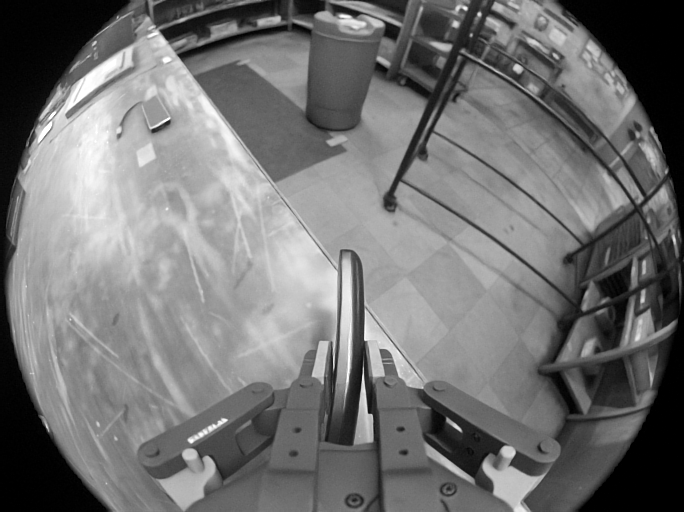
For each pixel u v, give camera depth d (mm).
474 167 1478
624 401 564
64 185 235
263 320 217
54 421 111
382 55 1756
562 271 1271
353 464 57
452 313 1055
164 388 177
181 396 178
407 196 1274
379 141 1421
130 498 112
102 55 420
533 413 902
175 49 1574
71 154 260
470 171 1452
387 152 1390
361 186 1255
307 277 239
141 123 298
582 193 1735
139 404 165
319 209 1165
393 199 1154
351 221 1163
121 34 410
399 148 1422
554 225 1424
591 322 1008
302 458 53
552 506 443
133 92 338
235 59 1730
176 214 244
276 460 52
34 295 164
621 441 377
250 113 1391
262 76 1611
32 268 175
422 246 1166
